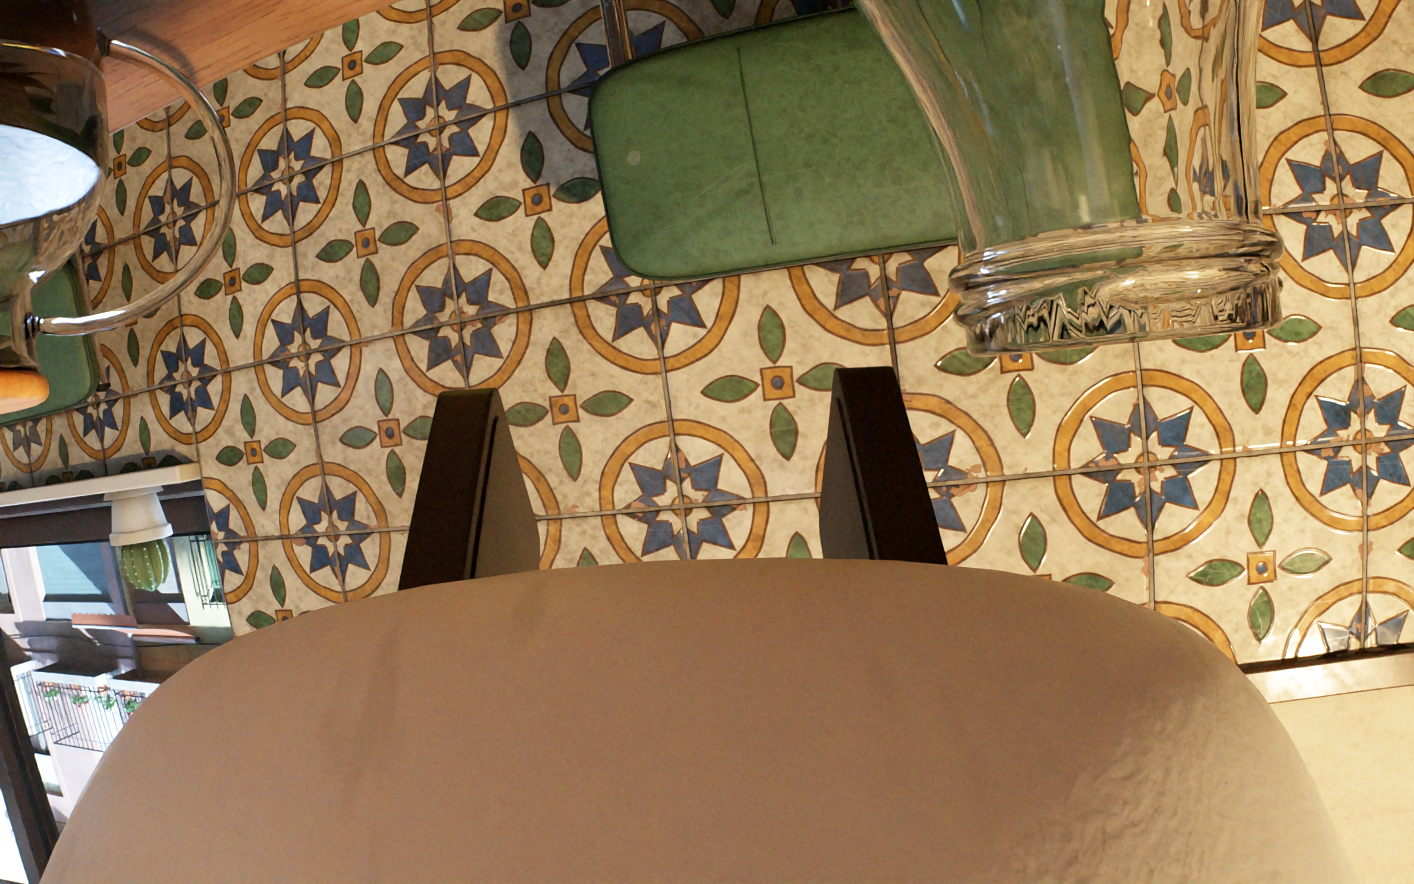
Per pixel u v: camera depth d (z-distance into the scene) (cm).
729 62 55.0
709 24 72.4
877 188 54.4
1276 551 65.0
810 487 75.6
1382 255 59.3
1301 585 64.6
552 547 83.1
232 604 96.7
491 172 79.9
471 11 78.4
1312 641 64.8
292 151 86.1
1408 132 57.2
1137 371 66.7
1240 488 65.4
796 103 54.2
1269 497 64.7
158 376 95.8
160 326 94.8
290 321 88.7
